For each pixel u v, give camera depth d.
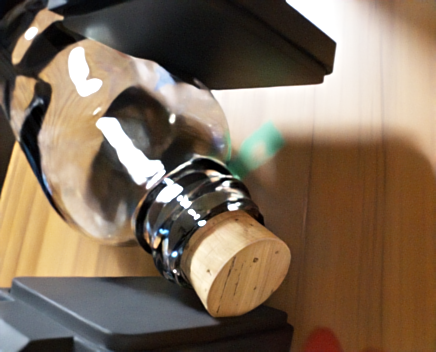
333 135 0.090
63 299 0.063
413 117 0.080
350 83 0.091
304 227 0.088
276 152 0.098
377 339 0.073
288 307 0.085
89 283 0.076
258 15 0.062
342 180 0.086
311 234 0.086
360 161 0.084
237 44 0.069
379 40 0.090
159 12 0.062
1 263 0.162
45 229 0.149
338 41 0.096
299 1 0.107
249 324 0.069
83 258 0.131
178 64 0.084
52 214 0.149
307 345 0.080
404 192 0.077
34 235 0.153
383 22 0.090
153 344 0.055
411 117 0.081
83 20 0.070
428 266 0.071
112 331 0.052
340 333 0.077
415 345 0.069
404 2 0.089
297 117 0.097
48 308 0.061
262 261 0.066
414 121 0.080
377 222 0.079
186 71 0.088
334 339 0.077
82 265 0.130
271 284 0.071
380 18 0.091
